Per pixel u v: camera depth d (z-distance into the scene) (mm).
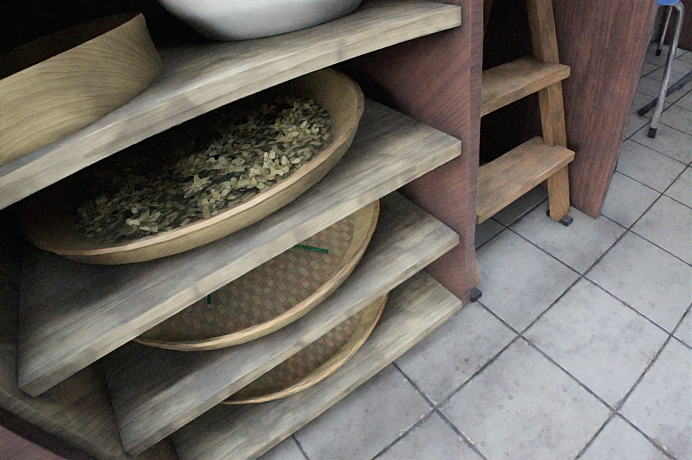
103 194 398
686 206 869
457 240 527
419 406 596
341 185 381
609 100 689
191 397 380
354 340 570
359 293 464
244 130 463
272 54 261
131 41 229
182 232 286
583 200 865
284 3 267
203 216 348
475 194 477
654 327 647
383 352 563
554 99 710
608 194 925
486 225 882
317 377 496
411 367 647
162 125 227
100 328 276
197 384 391
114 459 322
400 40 305
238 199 363
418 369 643
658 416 534
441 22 320
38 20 447
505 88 587
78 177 445
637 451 502
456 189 479
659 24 1748
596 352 628
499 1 761
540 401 580
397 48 426
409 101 462
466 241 523
